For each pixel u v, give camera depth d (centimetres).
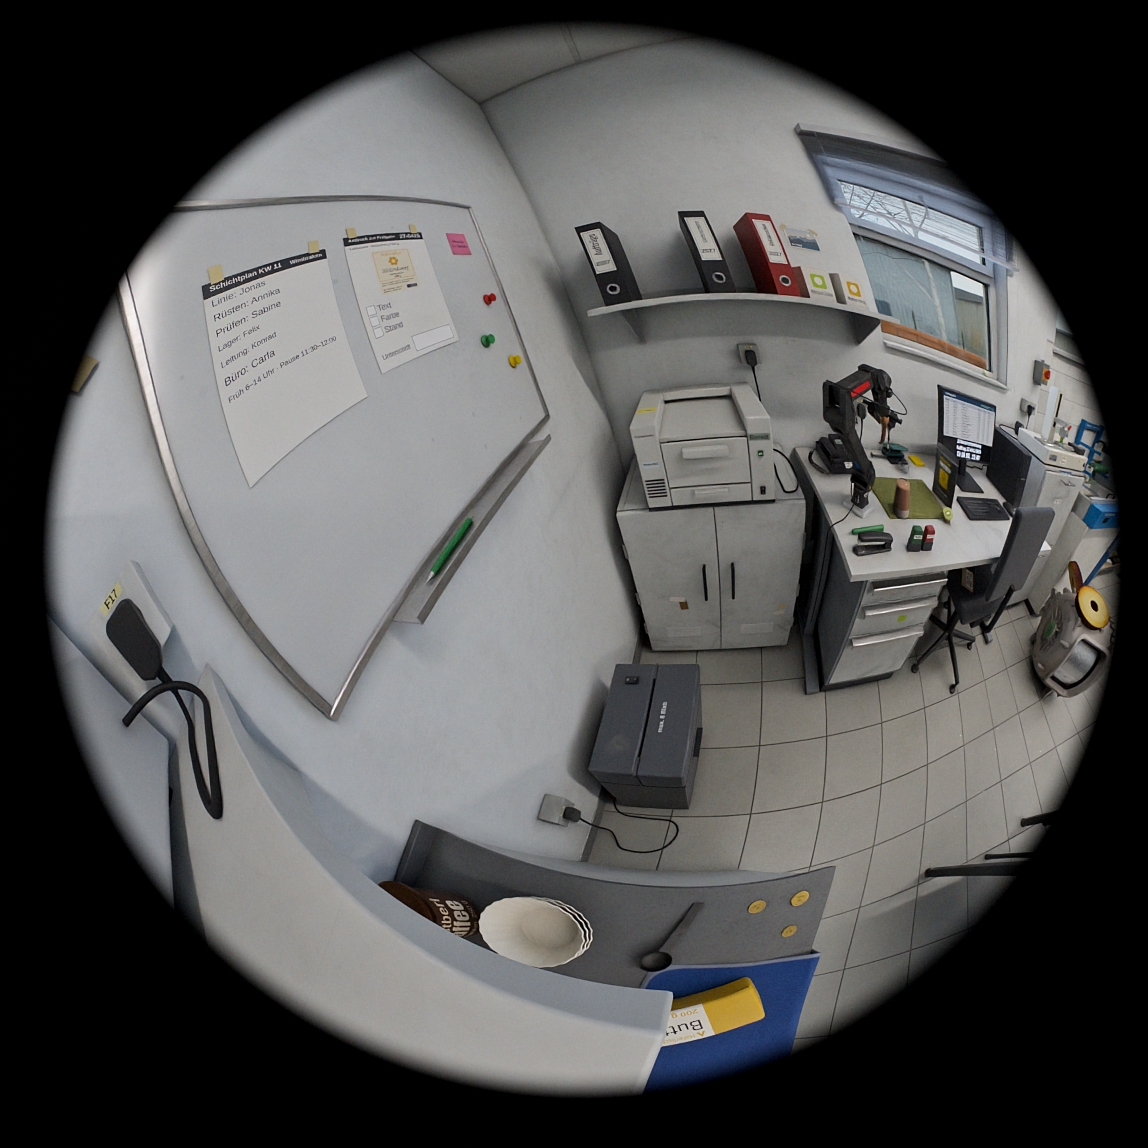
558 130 39.7
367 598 38.1
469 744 54.6
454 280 49.1
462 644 56.9
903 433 96.3
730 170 44.2
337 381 31.4
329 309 26.0
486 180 49.1
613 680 99.7
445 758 48.4
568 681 93.3
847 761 87.4
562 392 99.7
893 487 87.7
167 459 9.1
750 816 90.3
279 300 17.1
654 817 103.8
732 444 91.7
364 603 37.6
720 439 92.0
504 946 17.0
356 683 36.1
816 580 117.6
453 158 31.6
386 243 29.8
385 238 28.9
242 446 19.7
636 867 87.6
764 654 143.4
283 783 14.0
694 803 103.5
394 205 25.9
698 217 55.3
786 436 124.1
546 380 90.2
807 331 90.5
